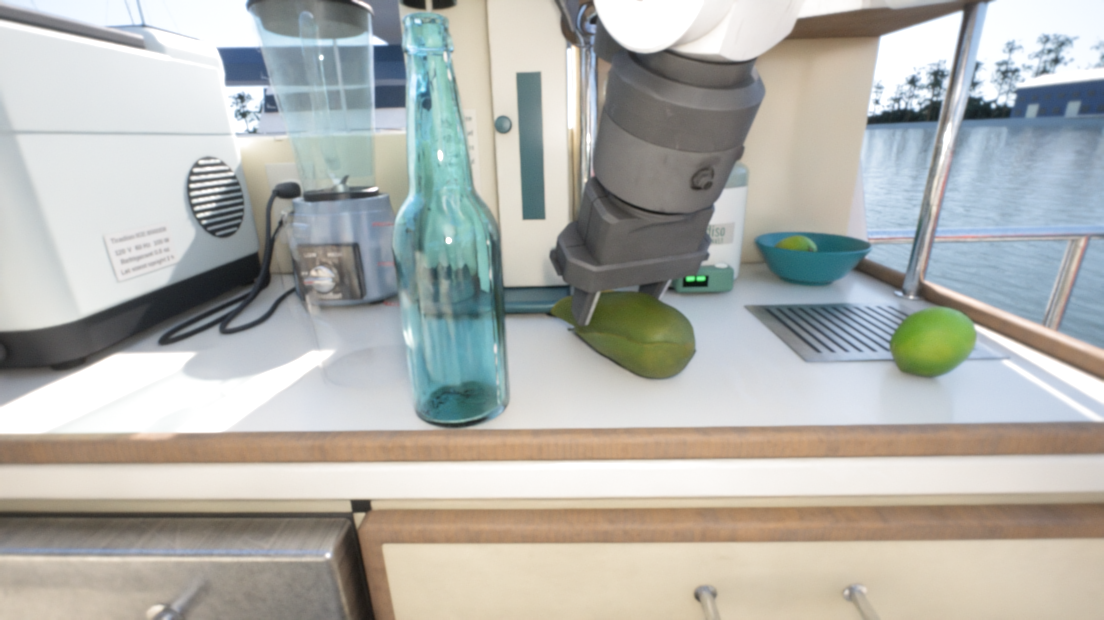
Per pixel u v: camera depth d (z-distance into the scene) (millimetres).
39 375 428
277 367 429
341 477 298
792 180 680
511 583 316
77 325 429
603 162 299
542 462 293
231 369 428
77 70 428
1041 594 309
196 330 511
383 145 678
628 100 261
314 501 319
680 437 284
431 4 475
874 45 622
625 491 296
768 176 679
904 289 558
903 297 552
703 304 555
